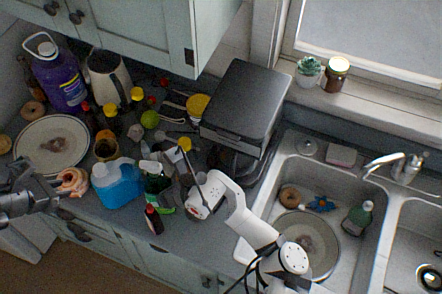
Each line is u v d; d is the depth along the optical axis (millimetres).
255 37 1344
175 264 1693
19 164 991
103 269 2240
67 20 1158
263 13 1255
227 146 1285
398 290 1480
